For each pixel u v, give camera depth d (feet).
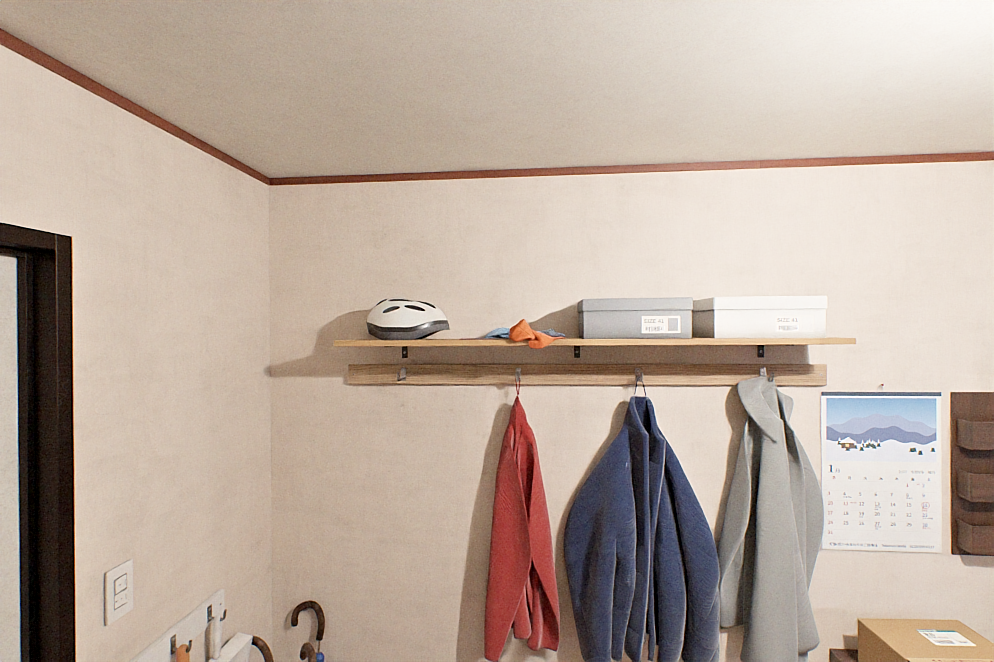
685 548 4.962
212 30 2.962
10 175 3.001
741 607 5.283
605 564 4.978
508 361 5.592
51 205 3.251
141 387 3.971
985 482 4.932
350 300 5.757
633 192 5.461
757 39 3.093
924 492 5.183
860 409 5.238
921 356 5.199
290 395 5.827
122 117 3.808
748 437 5.209
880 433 5.220
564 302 5.534
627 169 5.437
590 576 5.167
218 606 4.788
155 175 4.130
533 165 5.438
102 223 3.628
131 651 3.858
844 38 3.089
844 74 3.528
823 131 4.551
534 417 5.568
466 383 5.567
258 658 5.572
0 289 3.163
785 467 4.933
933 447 5.174
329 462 5.786
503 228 5.593
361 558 5.755
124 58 3.258
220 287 4.956
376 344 4.878
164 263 4.222
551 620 5.417
